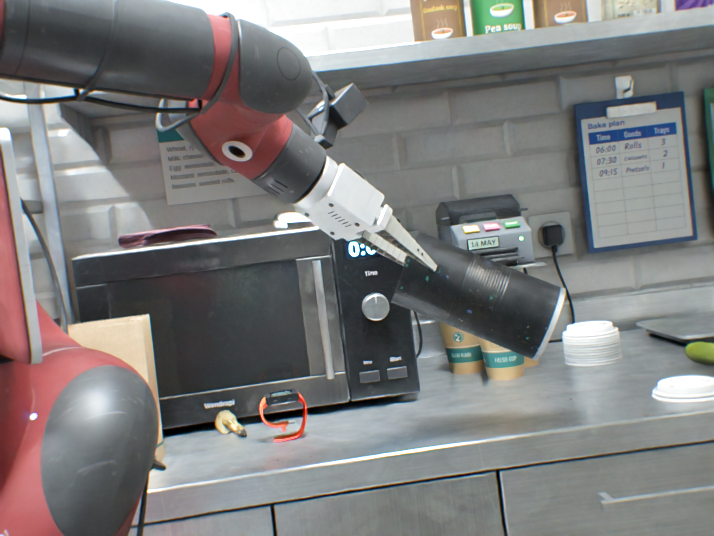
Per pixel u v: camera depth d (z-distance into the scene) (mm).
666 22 1616
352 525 1210
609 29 1607
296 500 1206
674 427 1240
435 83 1886
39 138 1762
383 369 1485
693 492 1207
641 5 1764
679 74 1931
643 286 1947
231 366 1470
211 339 1465
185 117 931
